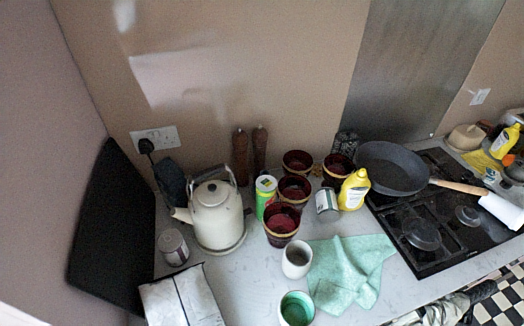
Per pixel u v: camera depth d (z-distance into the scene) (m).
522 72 1.079
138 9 0.535
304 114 0.884
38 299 0.324
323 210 0.806
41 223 0.368
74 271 0.419
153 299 0.565
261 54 0.692
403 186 0.903
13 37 0.356
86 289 0.432
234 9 0.594
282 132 0.913
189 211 0.666
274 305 0.646
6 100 0.330
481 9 0.782
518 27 0.878
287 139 0.944
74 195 0.482
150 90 0.671
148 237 0.770
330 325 0.609
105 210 0.581
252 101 0.788
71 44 0.538
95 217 0.534
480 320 1.343
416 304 0.643
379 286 0.681
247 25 0.628
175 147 0.823
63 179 0.452
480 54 0.922
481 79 1.026
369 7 0.681
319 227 0.831
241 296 0.662
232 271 0.714
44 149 0.408
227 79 0.715
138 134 0.741
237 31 0.632
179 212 0.642
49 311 0.340
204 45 0.632
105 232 0.554
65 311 0.377
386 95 0.936
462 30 0.823
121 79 0.628
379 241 0.789
